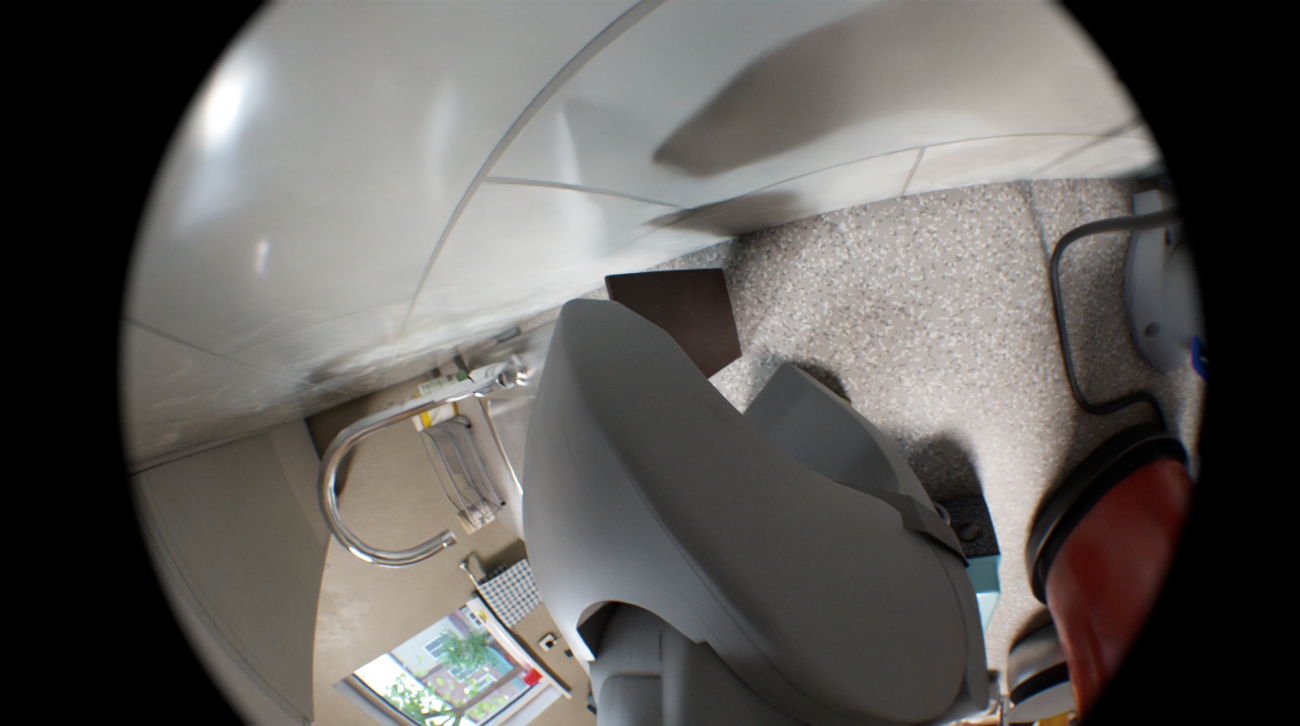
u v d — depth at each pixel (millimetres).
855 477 74
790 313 204
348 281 66
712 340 201
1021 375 113
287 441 407
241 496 155
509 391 512
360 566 674
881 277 160
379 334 149
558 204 84
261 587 113
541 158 56
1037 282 93
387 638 649
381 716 462
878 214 147
